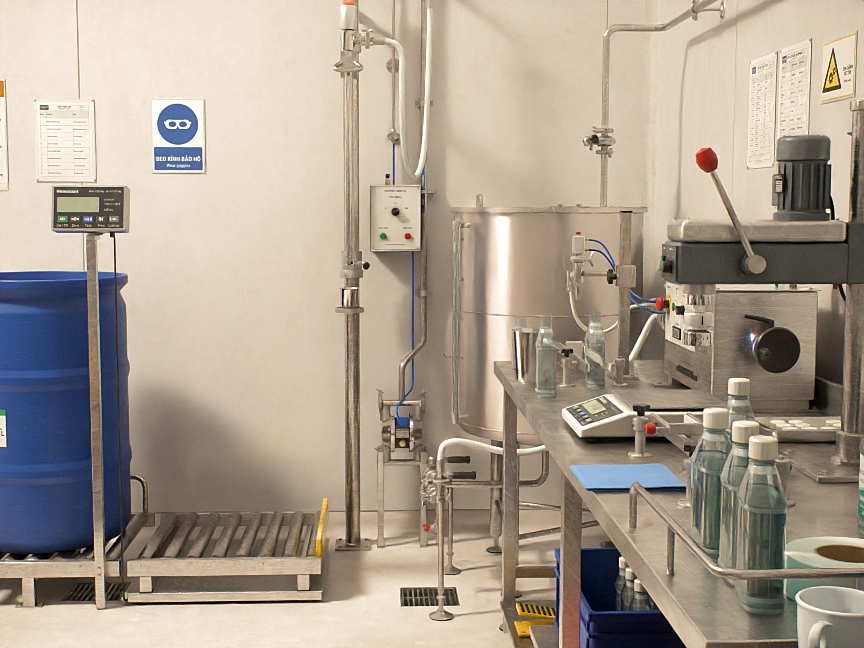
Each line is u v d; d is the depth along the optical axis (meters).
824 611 1.158
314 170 4.660
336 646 3.598
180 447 4.744
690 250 2.080
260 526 4.788
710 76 3.924
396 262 4.711
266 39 4.601
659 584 1.537
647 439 2.463
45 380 3.905
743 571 1.332
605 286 3.949
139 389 4.713
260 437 4.756
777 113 3.270
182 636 3.679
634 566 1.686
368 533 4.796
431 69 4.642
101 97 4.593
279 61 4.612
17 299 3.891
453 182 4.690
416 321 4.739
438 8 4.620
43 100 4.581
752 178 3.489
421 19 4.581
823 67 2.924
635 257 4.050
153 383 4.714
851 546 1.509
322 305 4.714
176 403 4.726
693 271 2.084
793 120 3.135
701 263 2.083
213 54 4.597
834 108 2.864
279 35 4.602
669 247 2.128
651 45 4.665
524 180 4.703
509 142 4.685
